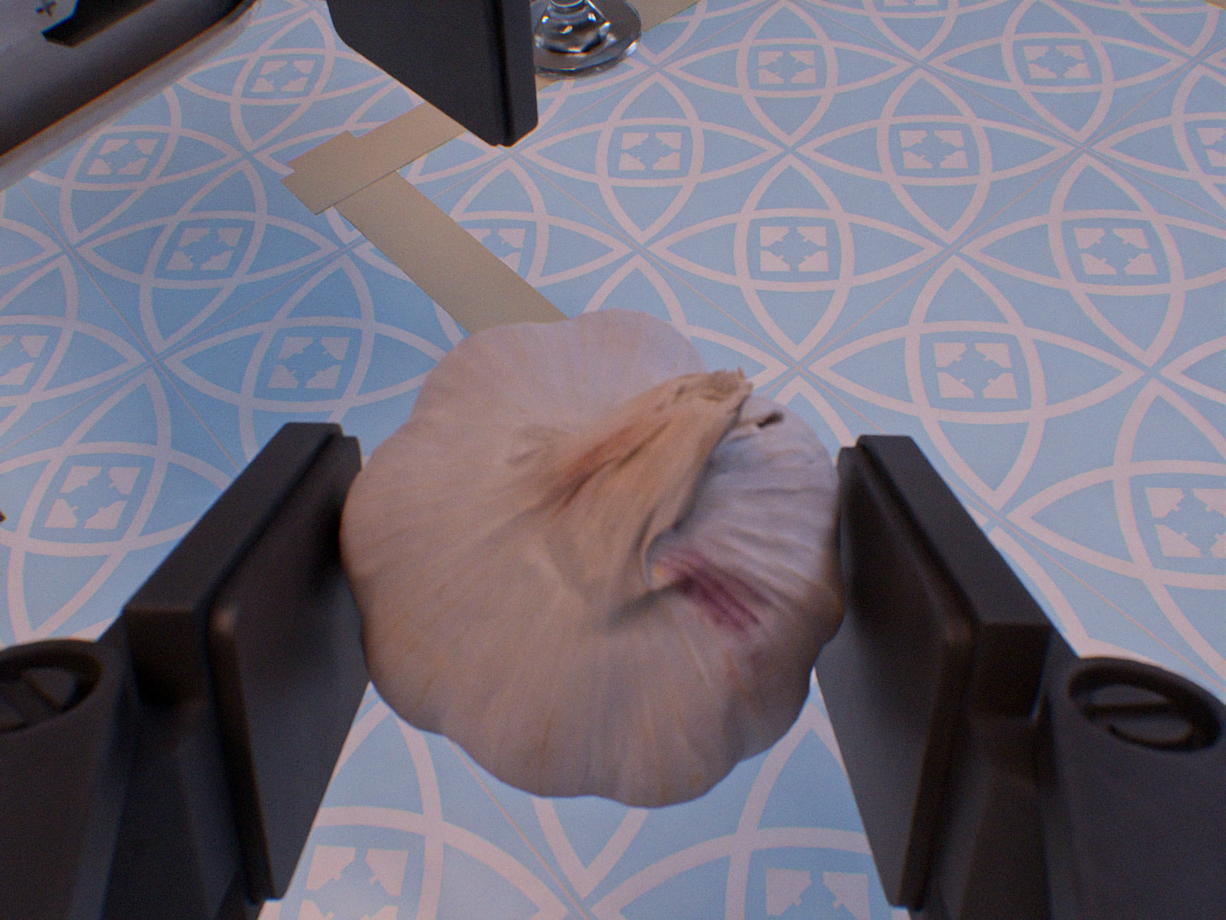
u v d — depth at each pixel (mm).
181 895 69
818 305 303
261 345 309
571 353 90
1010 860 68
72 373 307
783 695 91
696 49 385
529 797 222
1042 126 345
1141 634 235
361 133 368
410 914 209
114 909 65
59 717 60
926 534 82
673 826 216
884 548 87
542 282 316
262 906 83
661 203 334
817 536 90
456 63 136
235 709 72
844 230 321
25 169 153
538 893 210
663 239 324
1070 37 374
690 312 305
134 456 286
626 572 76
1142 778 58
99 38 157
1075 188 325
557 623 78
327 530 93
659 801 91
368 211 342
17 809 53
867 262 312
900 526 85
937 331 294
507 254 325
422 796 224
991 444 269
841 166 339
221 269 330
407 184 349
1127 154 333
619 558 75
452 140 362
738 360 292
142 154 370
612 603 77
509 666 81
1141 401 274
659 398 77
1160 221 314
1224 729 62
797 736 226
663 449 74
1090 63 364
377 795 225
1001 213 321
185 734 67
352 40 153
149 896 67
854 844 212
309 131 371
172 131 377
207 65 402
